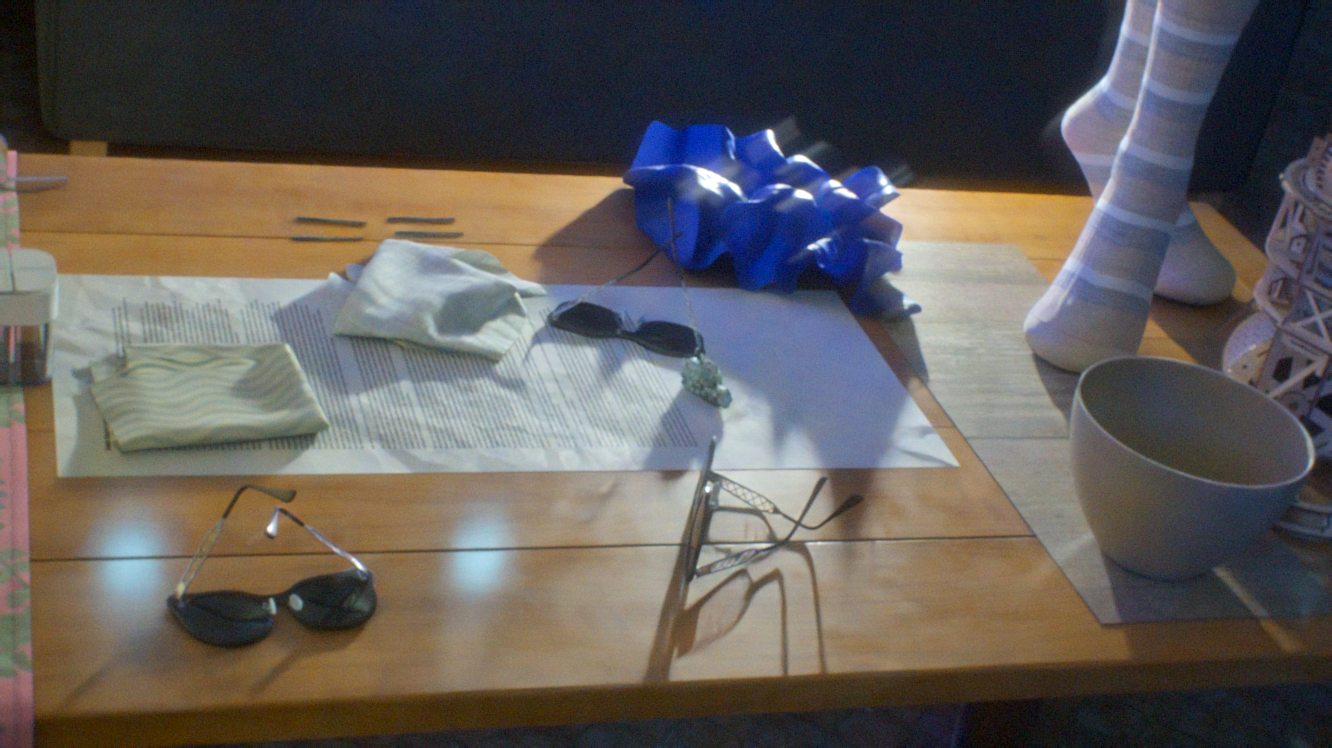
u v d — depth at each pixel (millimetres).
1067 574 1482
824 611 1387
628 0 3462
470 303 1640
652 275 1787
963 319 1821
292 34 3325
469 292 1642
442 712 1243
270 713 1204
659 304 1741
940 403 1675
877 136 3755
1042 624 1421
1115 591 1473
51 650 1207
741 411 1605
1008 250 1973
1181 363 1552
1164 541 1440
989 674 1366
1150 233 1782
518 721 1265
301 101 3392
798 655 1338
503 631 1303
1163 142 1762
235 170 1819
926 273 1892
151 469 1389
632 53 3531
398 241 1712
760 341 1715
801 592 1402
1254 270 2043
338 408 1501
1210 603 1483
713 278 1804
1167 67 1730
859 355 1725
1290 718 2657
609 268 1784
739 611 1369
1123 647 1414
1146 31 1877
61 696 1174
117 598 1261
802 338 1734
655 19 3498
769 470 1535
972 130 3807
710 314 1741
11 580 1256
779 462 1548
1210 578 1513
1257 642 1451
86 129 3325
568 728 2374
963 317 1825
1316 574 1548
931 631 1389
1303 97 4933
